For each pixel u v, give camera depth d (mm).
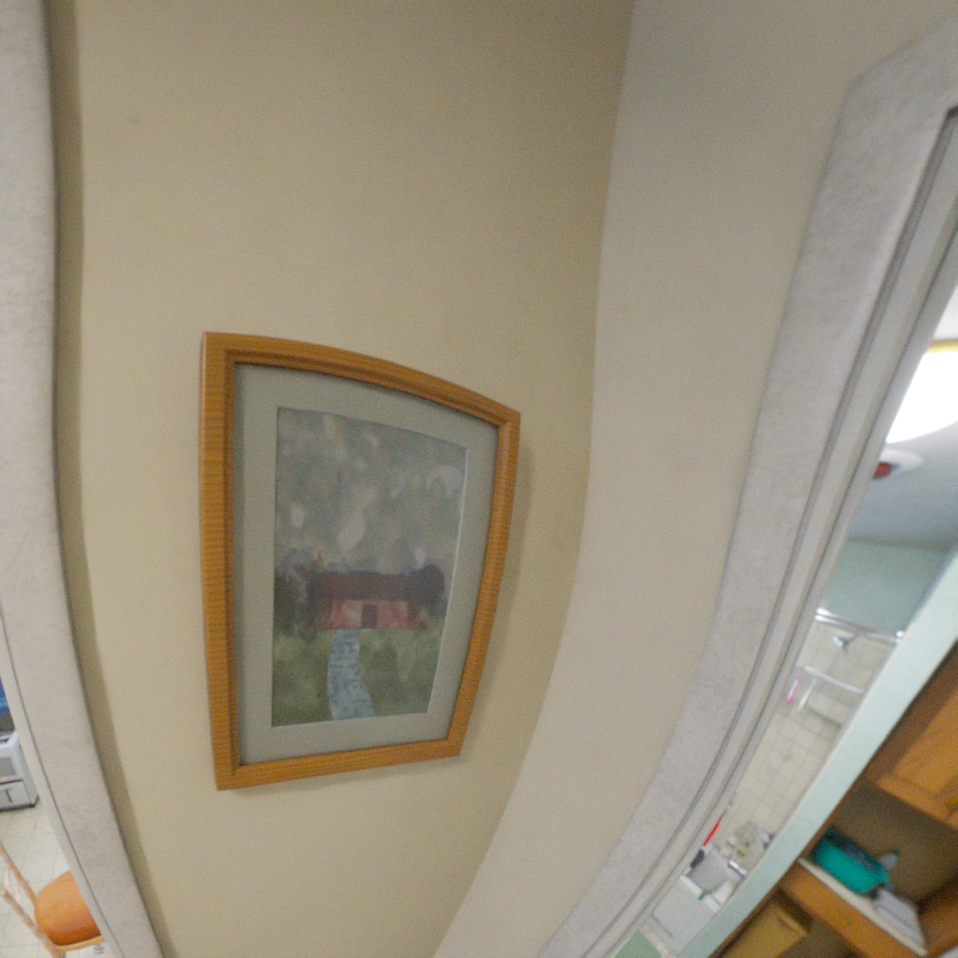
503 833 599
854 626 456
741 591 174
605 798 399
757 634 173
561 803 473
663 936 1532
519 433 236
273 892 527
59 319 130
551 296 157
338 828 492
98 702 320
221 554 258
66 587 252
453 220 113
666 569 252
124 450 213
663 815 309
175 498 246
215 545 253
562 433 261
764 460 110
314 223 115
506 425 232
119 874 412
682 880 1431
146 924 471
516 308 169
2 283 94
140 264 118
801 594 128
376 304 169
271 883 515
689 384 135
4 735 2353
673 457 188
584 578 362
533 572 360
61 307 124
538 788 514
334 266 142
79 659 291
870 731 458
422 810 522
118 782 369
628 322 145
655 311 119
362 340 191
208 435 203
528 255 130
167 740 360
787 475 100
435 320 180
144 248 110
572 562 363
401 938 727
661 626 280
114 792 373
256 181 87
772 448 100
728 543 175
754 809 1314
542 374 217
